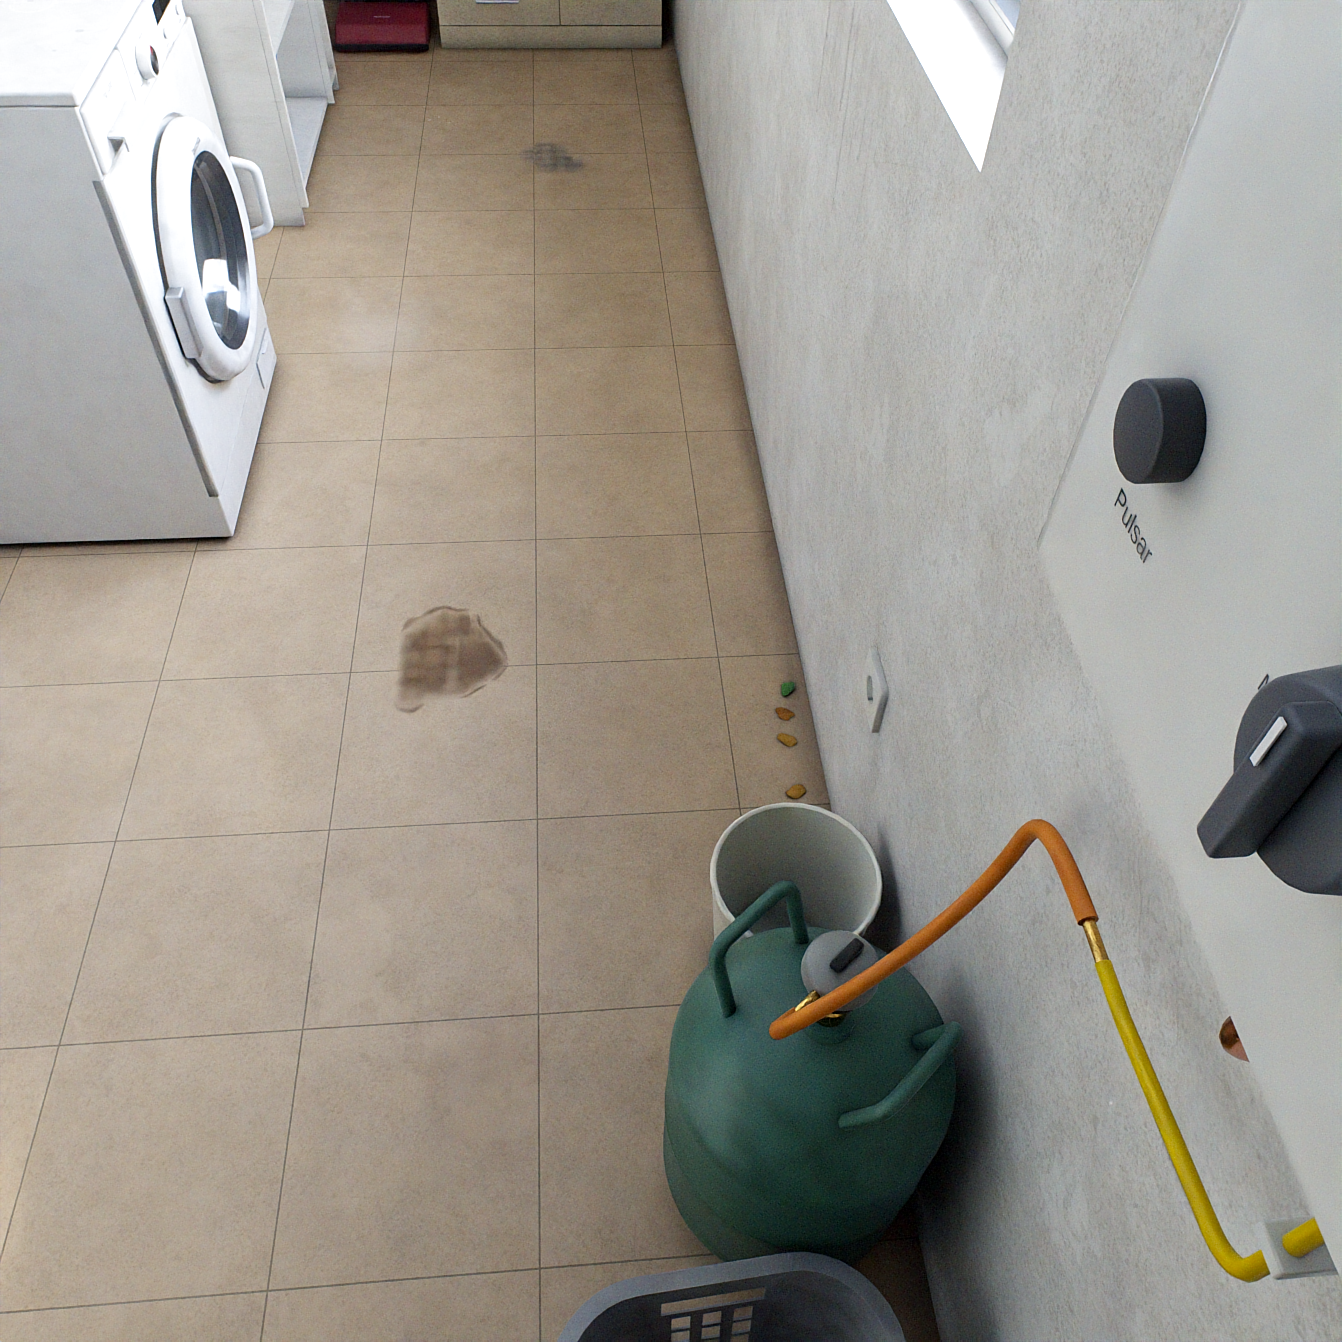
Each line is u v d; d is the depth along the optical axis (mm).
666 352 2676
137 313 1828
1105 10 807
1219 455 287
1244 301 274
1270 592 268
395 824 1809
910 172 1279
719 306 2811
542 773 1881
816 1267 1163
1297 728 212
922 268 1250
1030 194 951
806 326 1882
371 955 1662
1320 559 250
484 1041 1583
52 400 1938
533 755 1904
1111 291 816
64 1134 1486
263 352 2442
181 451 2040
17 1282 1373
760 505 2332
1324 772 221
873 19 1403
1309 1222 548
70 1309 1356
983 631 1108
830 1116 1058
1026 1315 1073
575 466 2396
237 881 1734
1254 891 280
